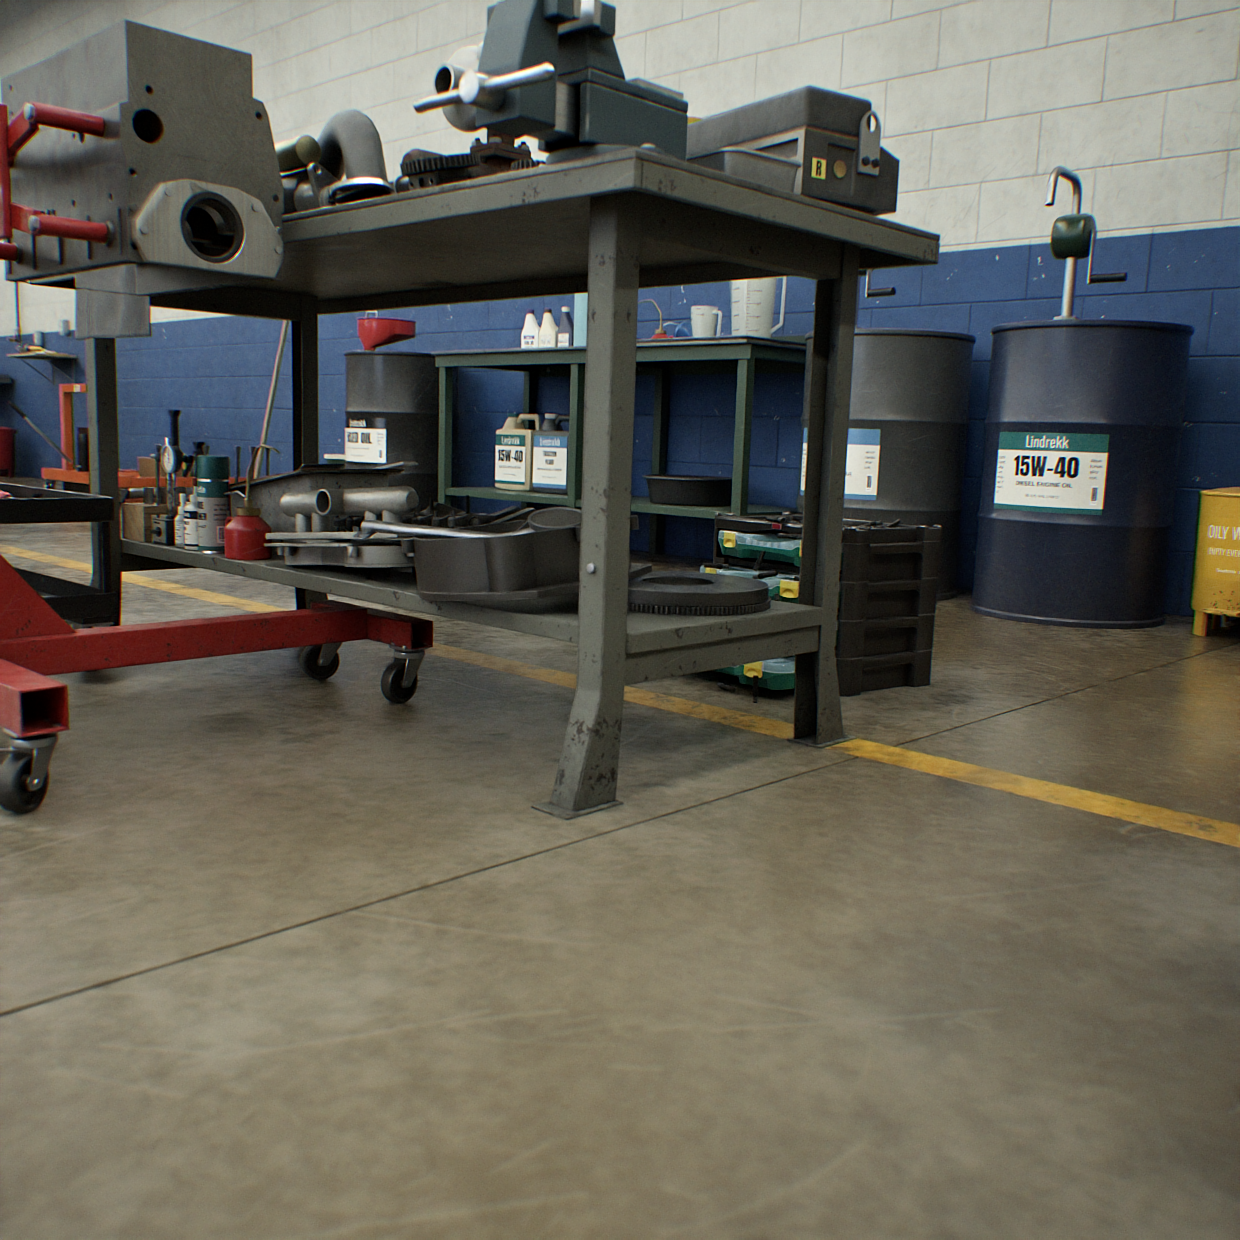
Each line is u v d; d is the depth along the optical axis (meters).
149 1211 0.781
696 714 2.247
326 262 2.389
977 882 1.425
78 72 1.775
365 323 5.854
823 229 1.692
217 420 8.050
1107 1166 0.866
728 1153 0.866
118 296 2.367
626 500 1.621
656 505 4.680
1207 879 1.461
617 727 1.668
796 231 1.816
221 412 8.004
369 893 1.329
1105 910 1.351
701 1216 0.795
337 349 7.010
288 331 7.353
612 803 1.672
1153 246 3.830
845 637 2.432
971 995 1.130
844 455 1.980
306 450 3.045
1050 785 1.848
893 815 1.673
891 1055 1.013
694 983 1.135
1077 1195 0.831
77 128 1.683
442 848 1.480
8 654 1.852
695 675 2.623
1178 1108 0.946
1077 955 1.228
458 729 2.076
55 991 1.077
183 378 8.324
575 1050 1.004
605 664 1.634
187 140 1.743
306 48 6.956
